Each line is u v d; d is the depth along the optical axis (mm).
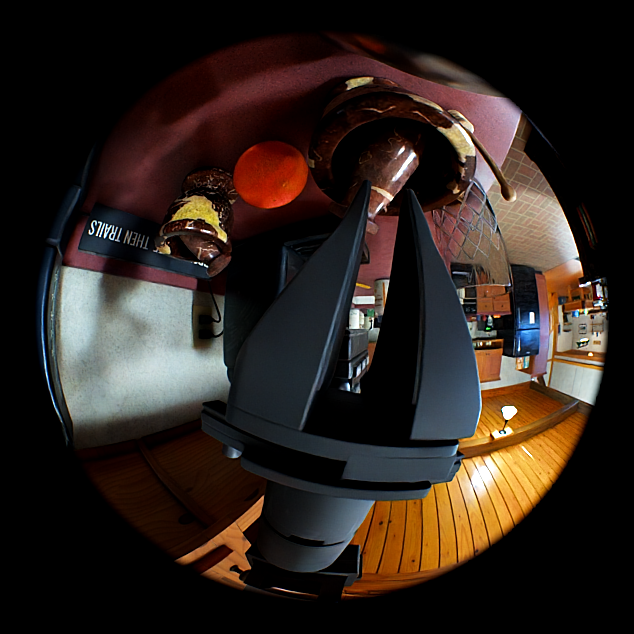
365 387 105
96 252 106
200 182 149
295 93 64
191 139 87
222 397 479
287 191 136
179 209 125
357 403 80
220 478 206
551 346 2901
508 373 2305
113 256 142
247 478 228
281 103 75
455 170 63
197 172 134
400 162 70
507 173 489
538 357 1595
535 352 1567
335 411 57
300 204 249
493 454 944
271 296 310
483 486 595
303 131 113
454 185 73
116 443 120
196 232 136
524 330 1736
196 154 111
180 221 123
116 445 116
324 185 95
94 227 87
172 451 227
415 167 75
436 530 386
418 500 811
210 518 92
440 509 600
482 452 1062
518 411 1449
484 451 1053
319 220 284
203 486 168
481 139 63
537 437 628
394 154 67
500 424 1423
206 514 97
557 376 2217
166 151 85
